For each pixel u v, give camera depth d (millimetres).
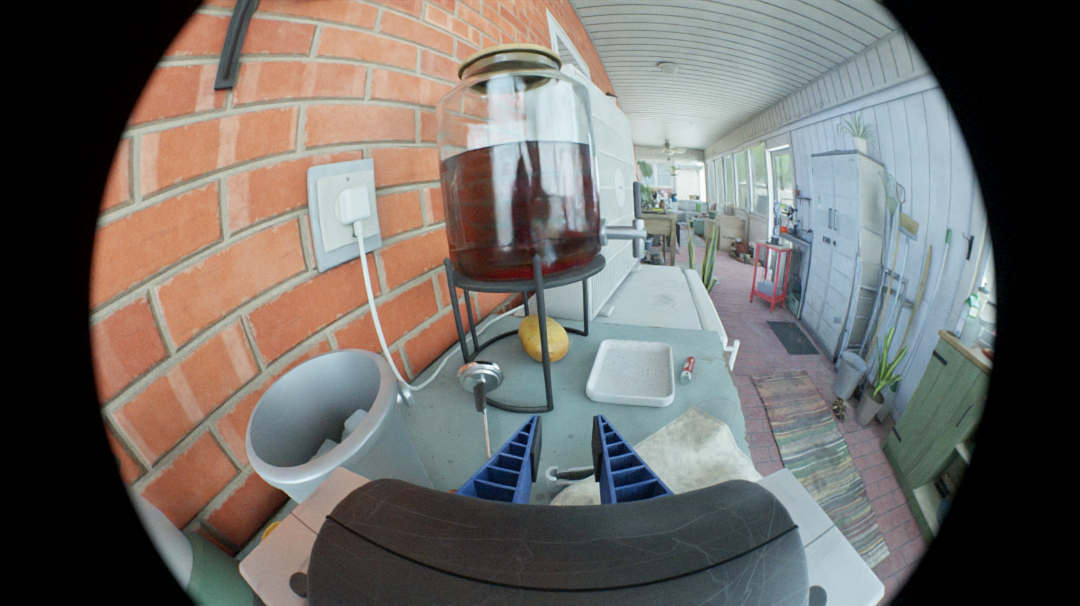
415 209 372
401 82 270
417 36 249
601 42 1650
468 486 82
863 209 709
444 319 463
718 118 3439
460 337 319
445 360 428
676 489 167
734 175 4750
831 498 404
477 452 263
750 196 4020
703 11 745
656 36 1354
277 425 126
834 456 585
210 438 68
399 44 228
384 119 271
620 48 1733
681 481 175
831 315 1279
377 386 193
